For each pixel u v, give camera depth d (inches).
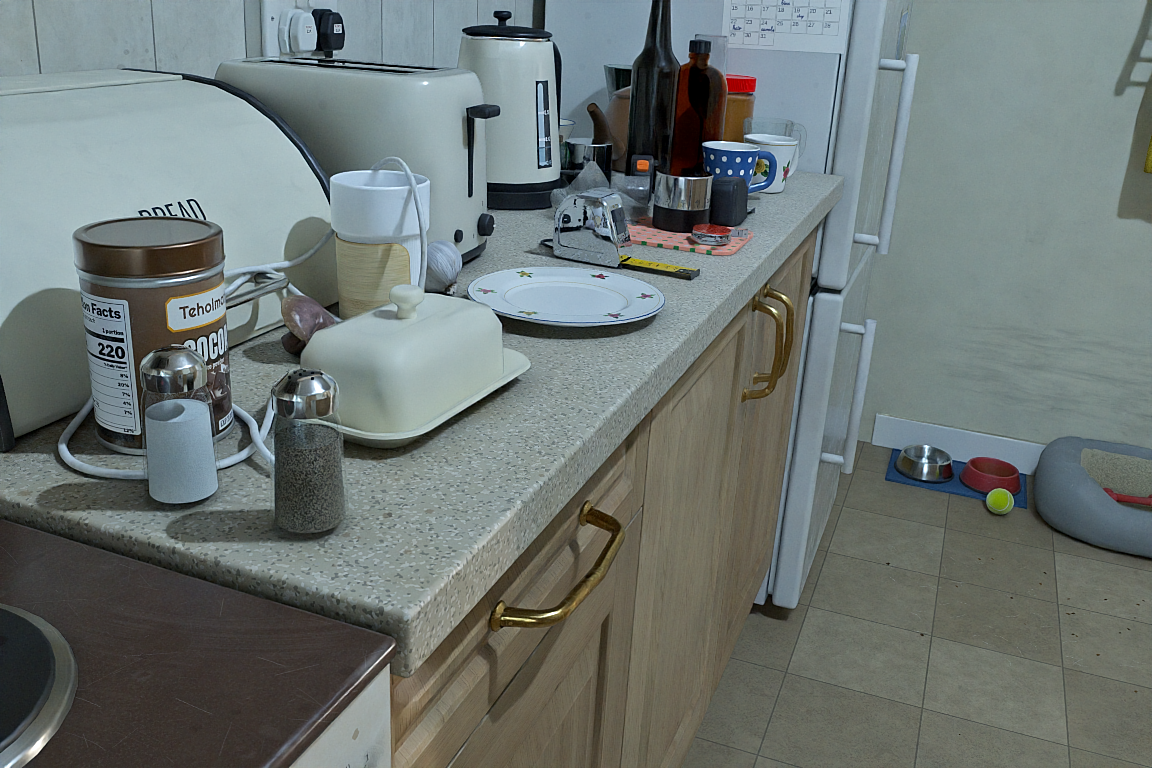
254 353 31.50
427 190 33.26
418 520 22.43
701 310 38.38
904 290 111.92
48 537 21.32
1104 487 105.15
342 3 54.02
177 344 21.91
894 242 110.74
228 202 31.82
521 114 52.32
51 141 28.14
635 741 45.67
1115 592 90.48
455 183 40.01
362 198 32.04
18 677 16.62
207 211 30.94
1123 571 94.01
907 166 107.87
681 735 56.85
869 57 67.49
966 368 112.09
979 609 86.80
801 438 77.42
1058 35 99.07
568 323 34.10
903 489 107.61
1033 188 104.11
